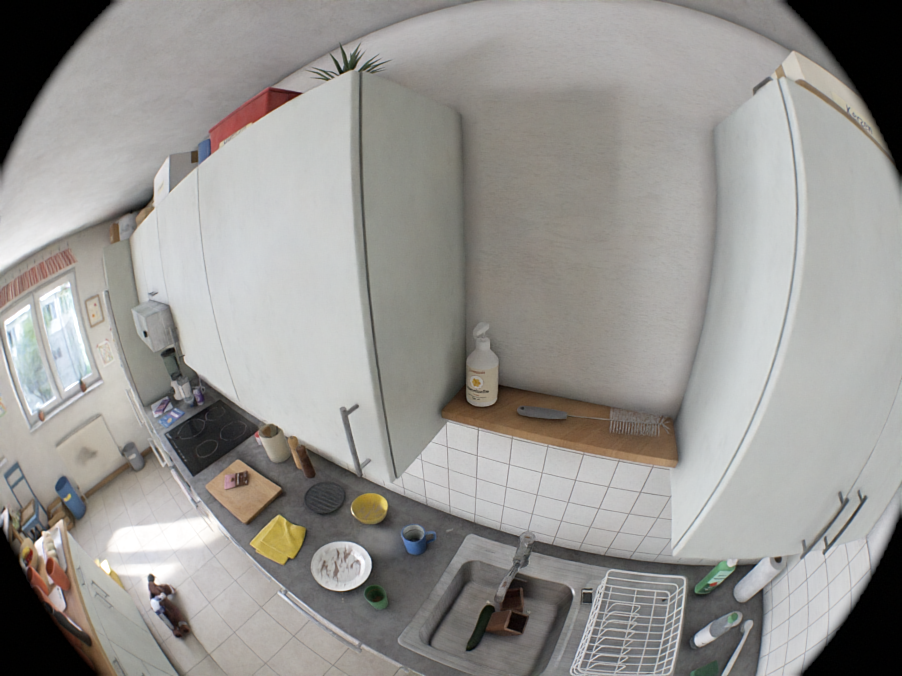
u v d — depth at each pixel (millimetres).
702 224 459
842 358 150
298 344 566
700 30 236
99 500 1426
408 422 622
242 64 528
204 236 637
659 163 457
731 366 360
